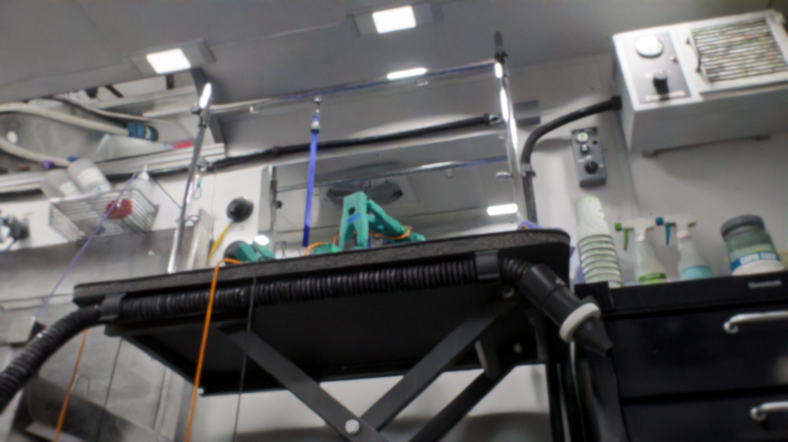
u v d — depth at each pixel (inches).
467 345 44.14
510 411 59.80
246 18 70.65
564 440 56.21
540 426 58.50
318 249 51.02
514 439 58.38
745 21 64.64
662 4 69.54
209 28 71.77
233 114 83.45
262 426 64.30
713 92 60.99
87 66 76.37
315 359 58.34
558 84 74.81
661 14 70.66
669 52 64.90
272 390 59.96
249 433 64.20
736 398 39.78
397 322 51.63
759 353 40.30
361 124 78.44
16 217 83.96
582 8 69.89
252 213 76.24
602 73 74.05
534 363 59.69
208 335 53.53
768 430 37.88
